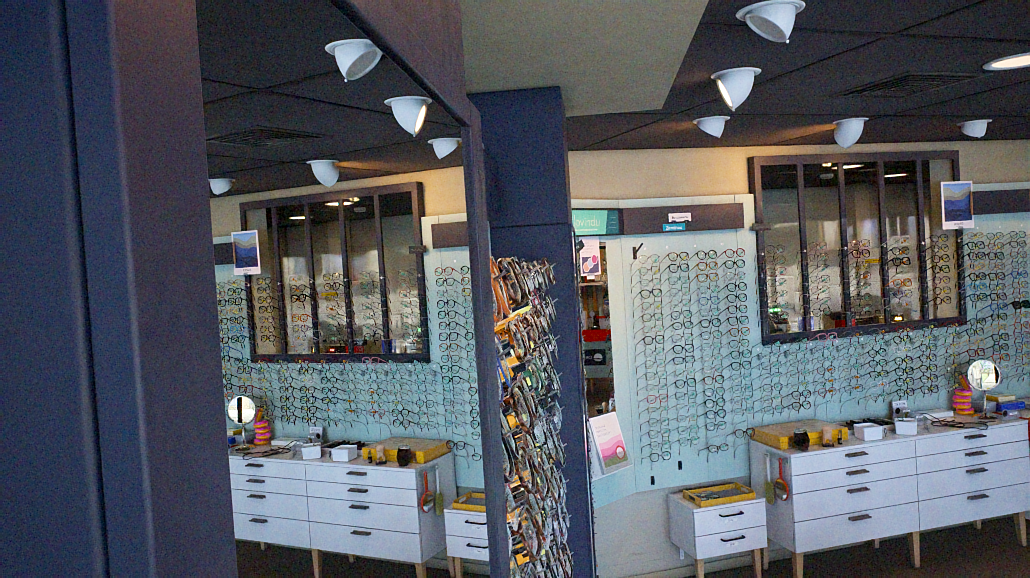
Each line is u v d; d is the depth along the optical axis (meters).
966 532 5.006
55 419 0.108
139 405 0.107
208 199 0.129
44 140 0.107
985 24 2.281
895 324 4.904
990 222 5.125
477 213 0.421
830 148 4.849
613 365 4.360
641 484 4.480
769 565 4.687
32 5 0.106
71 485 0.108
